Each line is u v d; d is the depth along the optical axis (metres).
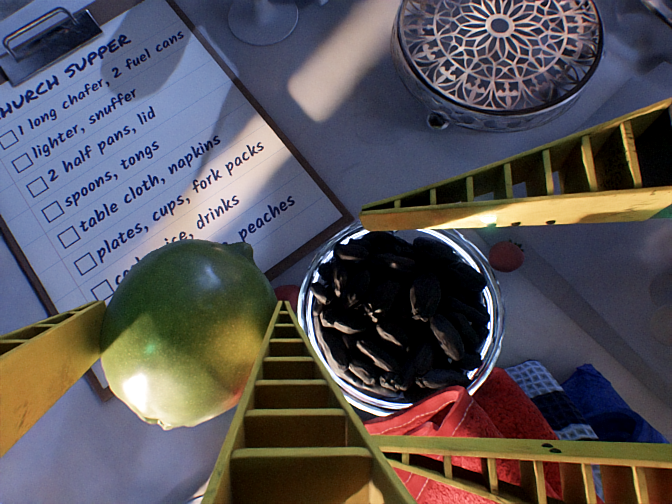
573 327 0.306
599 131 0.139
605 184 0.151
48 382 0.125
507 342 0.305
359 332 0.253
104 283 0.315
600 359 0.301
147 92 0.356
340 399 0.090
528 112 0.320
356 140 0.348
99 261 0.319
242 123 0.347
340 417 0.085
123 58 0.366
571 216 0.149
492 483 0.120
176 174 0.337
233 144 0.343
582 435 0.253
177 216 0.328
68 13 0.367
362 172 0.340
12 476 0.288
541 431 0.235
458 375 0.244
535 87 0.326
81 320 0.141
